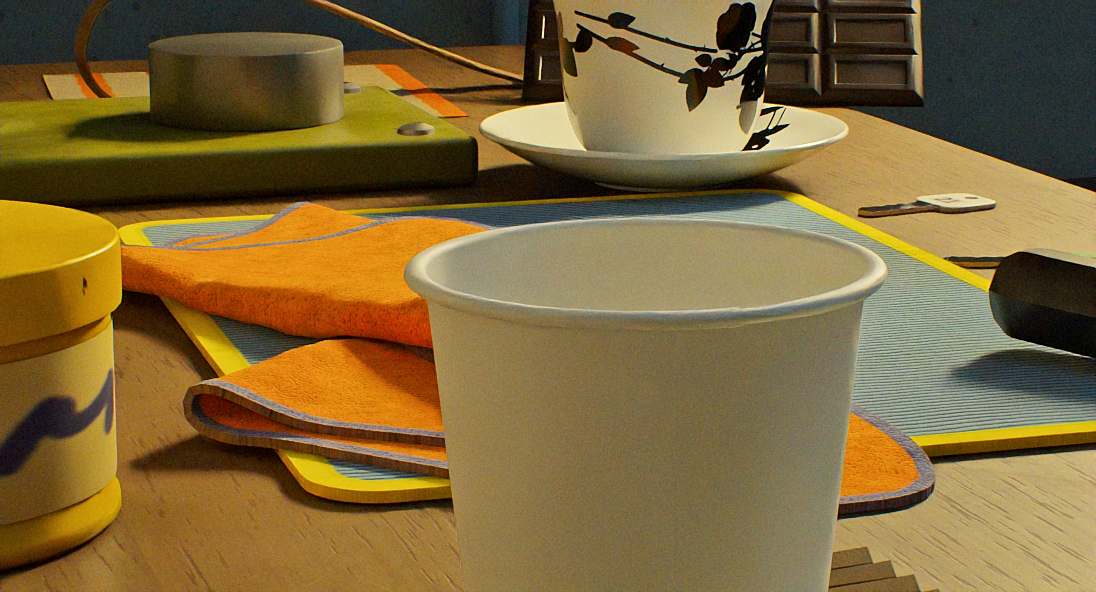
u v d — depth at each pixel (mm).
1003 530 566
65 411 544
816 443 382
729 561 377
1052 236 877
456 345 382
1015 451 625
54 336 540
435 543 557
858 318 388
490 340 375
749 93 949
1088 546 555
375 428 615
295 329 714
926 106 2111
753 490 376
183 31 1922
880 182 975
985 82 2123
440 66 1286
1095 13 2141
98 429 557
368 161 952
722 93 939
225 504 584
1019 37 2124
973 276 799
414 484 587
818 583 393
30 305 530
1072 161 2160
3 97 1185
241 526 569
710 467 372
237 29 1934
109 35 1907
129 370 701
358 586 530
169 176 931
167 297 762
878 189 961
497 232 419
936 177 985
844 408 389
